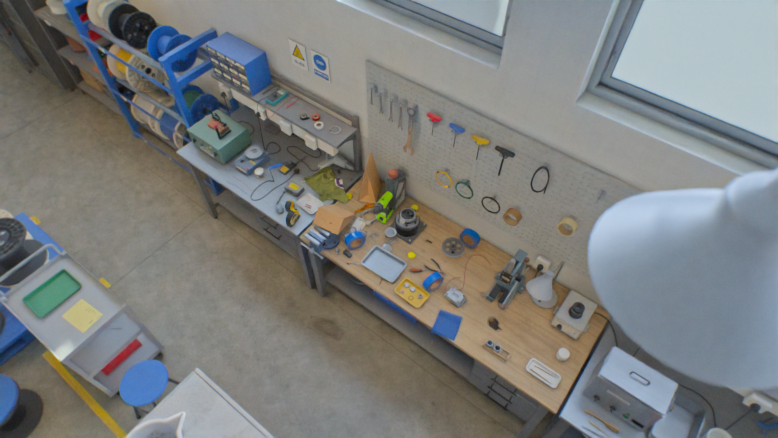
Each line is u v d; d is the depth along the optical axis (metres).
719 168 2.060
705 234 0.599
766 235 0.545
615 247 0.687
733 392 2.789
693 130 2.138
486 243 3.391
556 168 2.573
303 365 3.748
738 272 0.577
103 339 3.376
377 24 2.737
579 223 2.724
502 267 3.276
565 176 2.571
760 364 0.594
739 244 0.570
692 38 1.960
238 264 4.281
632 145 2.242
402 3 2.690
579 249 2.857
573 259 2.944
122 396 3.161
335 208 3.399
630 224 0.691
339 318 3.980
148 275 4.213
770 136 2.014
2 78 5.797
